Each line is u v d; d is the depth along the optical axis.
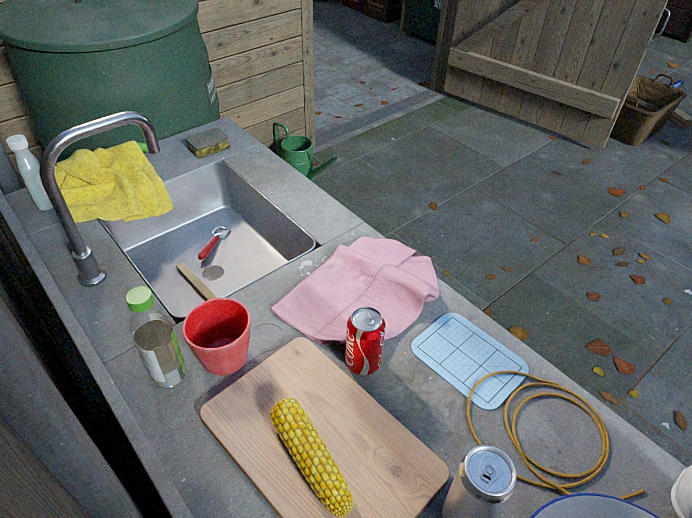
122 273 1.030
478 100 3.400
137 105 1.474
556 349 2.040
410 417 0.815
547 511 0.678
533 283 2.297
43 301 2.172
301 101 2.797
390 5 4.449
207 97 1.674
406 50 4.125
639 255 2.442
